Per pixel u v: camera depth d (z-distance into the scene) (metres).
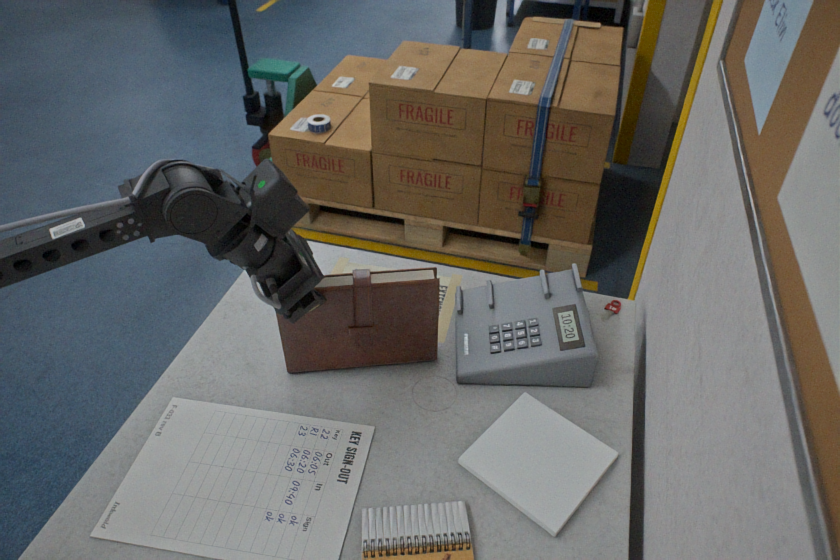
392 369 0.957
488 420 0.887
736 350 0.550
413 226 2.328
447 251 2.357
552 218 2.151
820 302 0.359
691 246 0.820
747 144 0.582
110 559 0.731
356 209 2.350
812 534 0.310
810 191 0.404
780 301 0.425
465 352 0.954
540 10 4.561
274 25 4.256
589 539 0.756
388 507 0.775
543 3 4.687
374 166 2.214
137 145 2.970
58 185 2.697
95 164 2.833
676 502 0.659
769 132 0.520
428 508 0.774
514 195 2.135
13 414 1.780
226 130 3.094
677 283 0.868
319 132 2.262
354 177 2.266
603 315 1.053
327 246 1.189
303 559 0.730
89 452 1.688
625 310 1.063
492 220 2.221
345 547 0.745
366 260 1.158
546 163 2.028
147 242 2.396
